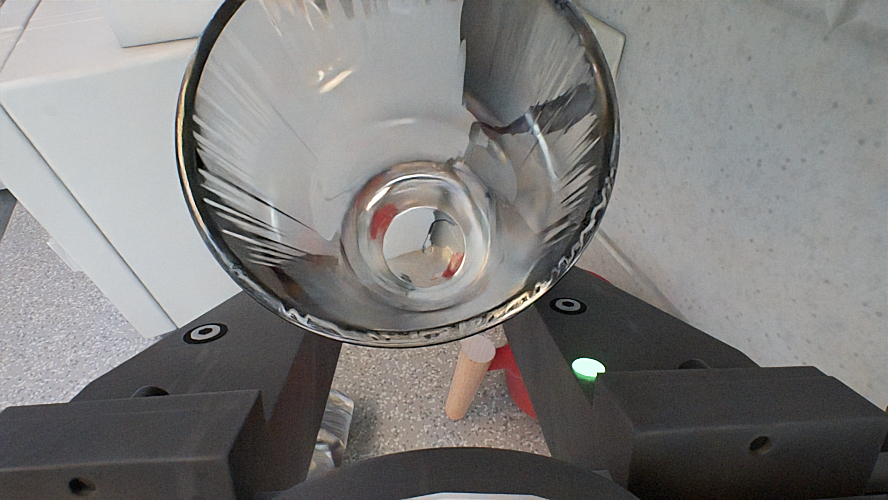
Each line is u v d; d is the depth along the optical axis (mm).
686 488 61
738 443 59
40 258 558
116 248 377
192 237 396
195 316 455
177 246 396
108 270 387
